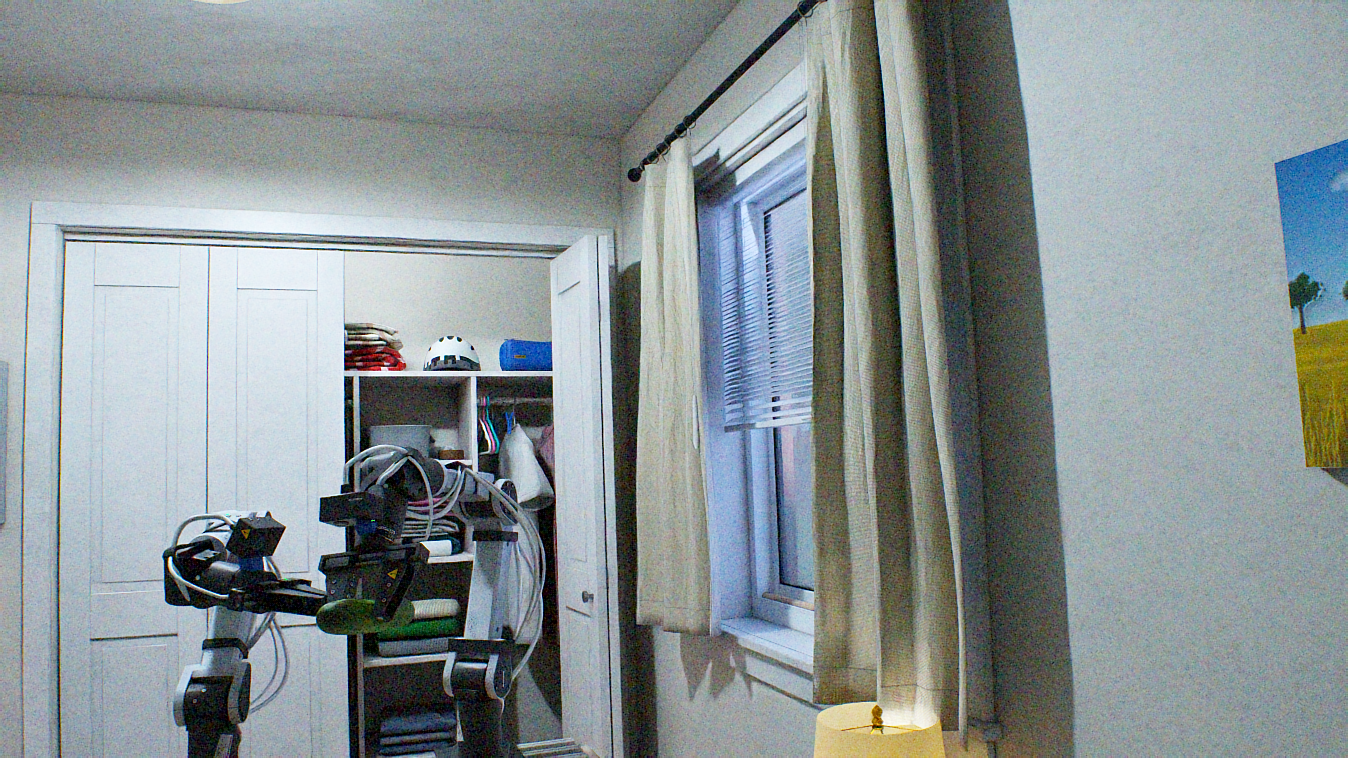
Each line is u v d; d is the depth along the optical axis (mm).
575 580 2758
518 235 2879
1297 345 876
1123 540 1107
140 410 2526
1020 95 1272
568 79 2553
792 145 1964
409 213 2785
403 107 2698
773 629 2152
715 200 2358
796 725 1898
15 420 2375
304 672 2610
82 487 2455
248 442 2616
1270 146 922
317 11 2108
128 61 2301
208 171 2598
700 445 2119
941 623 1331
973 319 1373
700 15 2211
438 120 2812
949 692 1319
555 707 3531
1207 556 996
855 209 1435
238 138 2634
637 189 2870
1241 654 954
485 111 2757
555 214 2943
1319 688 872
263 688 2569
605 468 2625
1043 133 1231
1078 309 1176
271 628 1517
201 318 2599
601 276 2673
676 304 2272
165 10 2059
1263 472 933
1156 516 1061
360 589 2984
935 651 1328
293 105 2643
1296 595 897
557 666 3549
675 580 2220
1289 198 880
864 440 1482
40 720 2317
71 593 2422
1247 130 946
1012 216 1291
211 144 2607
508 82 2556
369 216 2728
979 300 1359
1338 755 852
